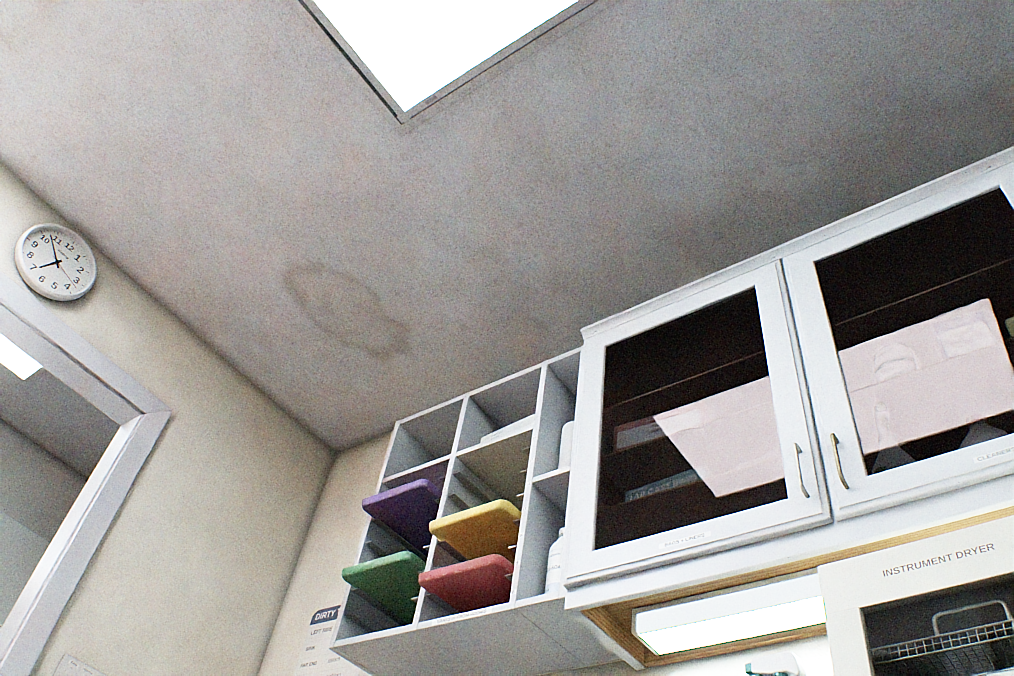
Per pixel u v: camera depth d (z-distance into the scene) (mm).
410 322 2614
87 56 2080
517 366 2691
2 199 2330
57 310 2365
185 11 1960
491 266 2408
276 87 2081
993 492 1181
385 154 2184
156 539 2372
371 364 2779
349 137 2160
